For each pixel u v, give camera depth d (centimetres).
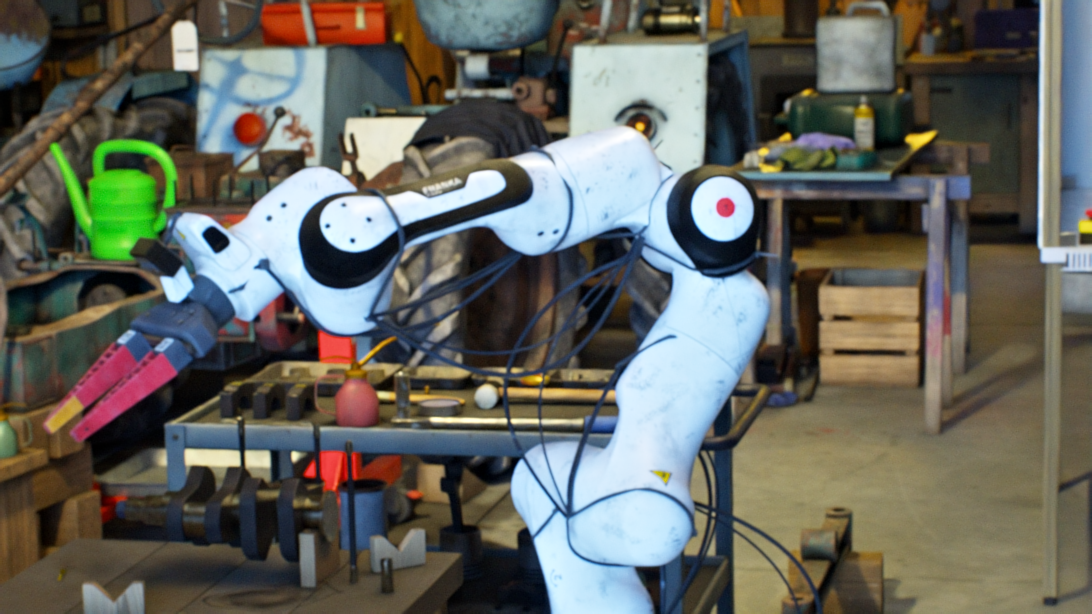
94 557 360.6
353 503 342.1
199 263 262.3
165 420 843.0
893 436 790.5
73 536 629.9
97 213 682.8
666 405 265.6
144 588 328.5
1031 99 1221.1
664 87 823.3
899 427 803.3
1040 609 599.6
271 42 875.1
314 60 852.6
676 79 822.7
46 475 620.4
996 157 1230.1
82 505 630.5
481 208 258.5
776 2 1313.2
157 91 931.4
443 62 1299.3
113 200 679.6
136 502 350.9
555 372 466.9
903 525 681.0
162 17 766.6
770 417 823.3
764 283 1100.3
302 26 873.4
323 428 427.2
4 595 341.9
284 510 339.9
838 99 868.1
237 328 646.0
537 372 265.0
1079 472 736.5
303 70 853.1
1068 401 836.5
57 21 1122.2
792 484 730.7
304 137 850.1
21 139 772.2
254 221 262.7
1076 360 907.1
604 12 835.6
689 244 265.3
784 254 927.3
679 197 264.8
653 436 263.5
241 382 450.6
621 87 826.7
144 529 698.0
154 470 685.7
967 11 1291.4
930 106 1238.1
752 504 708.3
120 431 795.3
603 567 270.7
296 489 340.8
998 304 1030.6
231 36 793.6
